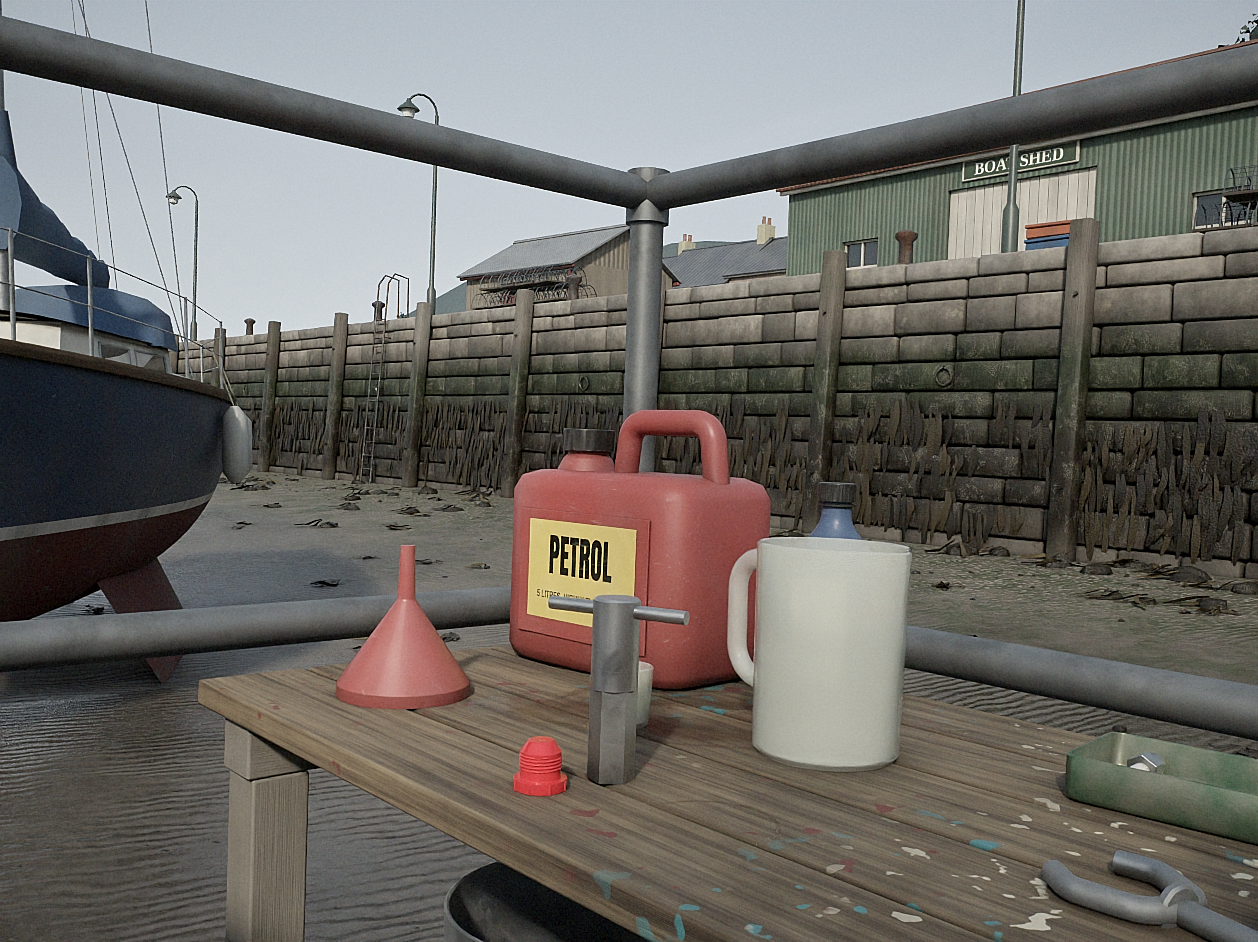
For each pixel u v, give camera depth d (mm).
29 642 924
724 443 1027
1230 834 657
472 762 756
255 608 1061
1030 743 862
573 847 606
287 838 944
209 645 1025
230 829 955
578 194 1296
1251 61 846
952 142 1042
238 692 929
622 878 566
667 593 982
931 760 804
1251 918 546
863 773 765
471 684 992
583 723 871
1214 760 742
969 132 1026
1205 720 870
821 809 685
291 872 948
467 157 1180
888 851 618
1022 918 535
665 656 984
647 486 997
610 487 1027
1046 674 966
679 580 981
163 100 984
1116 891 540
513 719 875
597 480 1041
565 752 788
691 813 669
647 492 995
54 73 922
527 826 636
